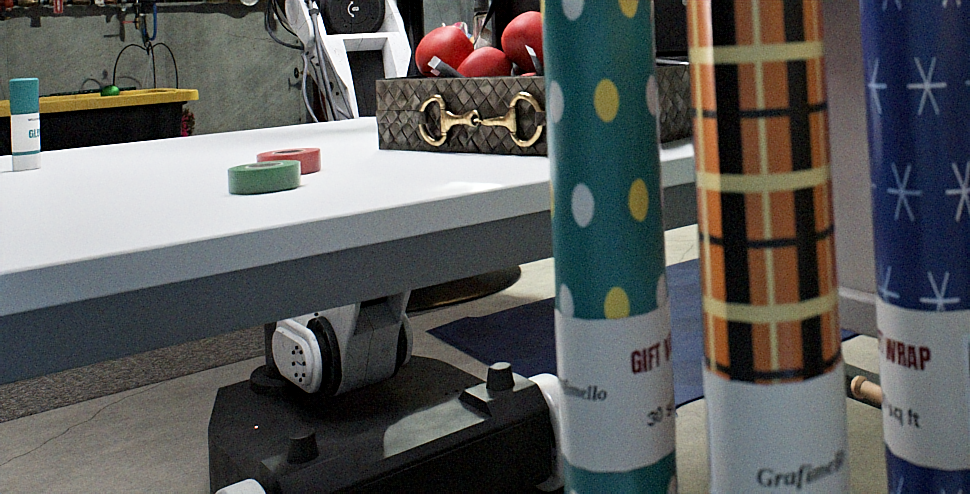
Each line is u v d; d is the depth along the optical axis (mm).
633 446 367
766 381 292
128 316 542
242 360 2473
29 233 604
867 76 379
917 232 358
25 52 6054
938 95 357
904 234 360
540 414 1613
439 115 922
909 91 359
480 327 2642
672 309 2644
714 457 305
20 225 635
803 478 292
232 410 1709
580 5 371
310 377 1602
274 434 1592
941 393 353
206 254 561
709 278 305
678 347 2345
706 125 304
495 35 1124
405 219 641
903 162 360
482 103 892
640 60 379
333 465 1388
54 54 6155
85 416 2146
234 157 972
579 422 370
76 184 828
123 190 775
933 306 355
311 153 822
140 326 546
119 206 693
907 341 360
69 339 523
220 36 6819
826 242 303
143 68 6486
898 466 366
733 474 296
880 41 368
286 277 599
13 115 954
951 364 353
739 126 296
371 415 1652
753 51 295
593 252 368
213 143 1132
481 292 2959
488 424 1550
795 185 296
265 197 699
